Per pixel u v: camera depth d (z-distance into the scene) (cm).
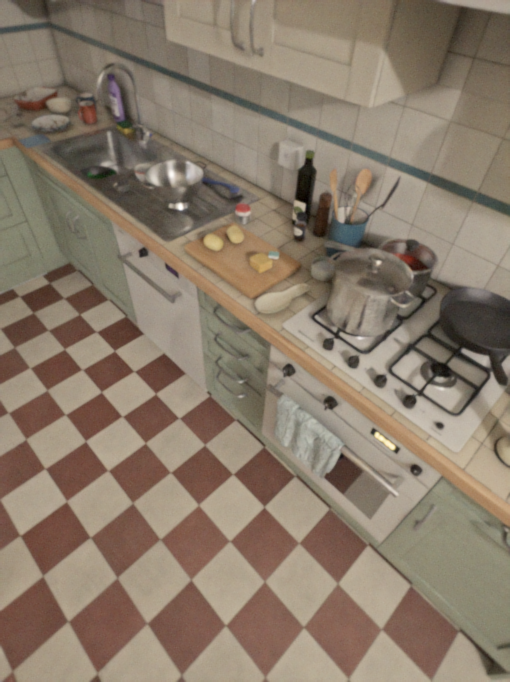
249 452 193.2
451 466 95.5
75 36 229.5
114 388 215.2
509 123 103.8
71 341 236.2
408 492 114.9
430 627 149.1
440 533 118.9
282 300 131.3
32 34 240.1
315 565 161.6
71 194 200.1
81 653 140.6
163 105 203.2
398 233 143.2
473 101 107.1
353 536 169.5
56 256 274.5
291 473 187.0
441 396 108.3
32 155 198.9
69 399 209.6
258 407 165.1
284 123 155.1
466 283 134.2
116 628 145.7
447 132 115.4
